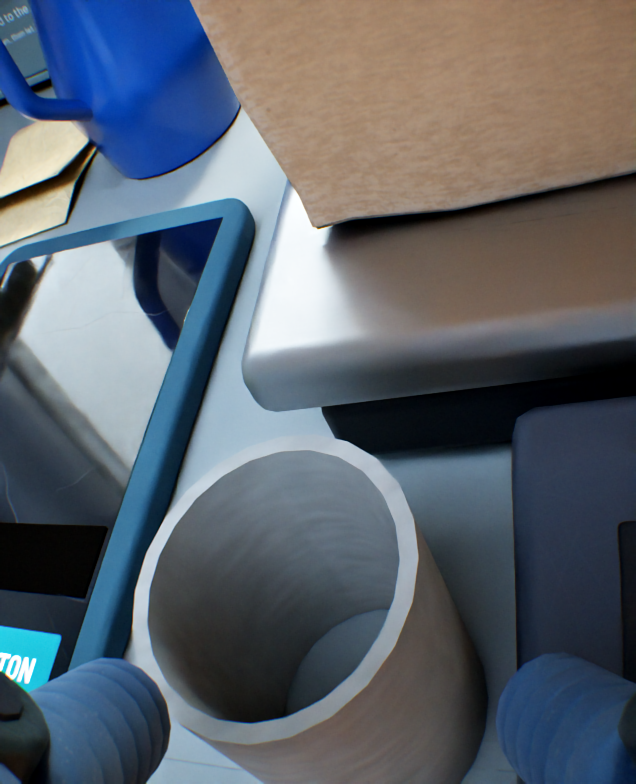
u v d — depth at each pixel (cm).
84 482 22.9
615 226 15.6
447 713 13.5
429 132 15.9
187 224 28.7
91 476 22.9
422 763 13.5
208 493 14.2
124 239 29.8
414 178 16.9
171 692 12.0
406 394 16.9
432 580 12.6
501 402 17.3
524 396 17.1
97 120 31.2
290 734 10.9
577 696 7.7
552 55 14.2
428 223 17.8
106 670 9.1
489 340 15.4
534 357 15.4
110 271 28.9
